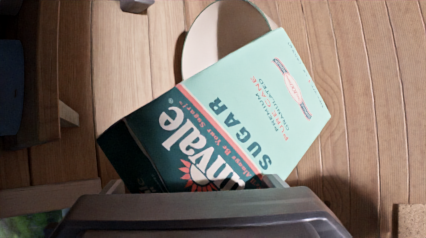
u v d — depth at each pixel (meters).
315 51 0.510
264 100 0.217
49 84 0.266
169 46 0.646
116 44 0.563
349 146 0.482
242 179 0.191
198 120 0.182
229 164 0.188
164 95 0.173
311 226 0.103
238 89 0.206
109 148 0.176
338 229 0.107
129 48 0.582
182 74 0.603
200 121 0.183
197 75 0.190
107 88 0.549
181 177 0.168
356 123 0.470
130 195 0.124
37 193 0.452
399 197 0.422
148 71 0.609
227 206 0.114
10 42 0.298
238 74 0.210
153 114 0.166
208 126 0.185
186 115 0.178
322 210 0.107
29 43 0.279
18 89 0.290
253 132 0.204
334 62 0.487
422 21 0.368
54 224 0.126
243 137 0.198
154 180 0.163
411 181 0.407
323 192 0.523
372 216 0.456
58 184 0.478
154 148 0.162
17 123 0.309
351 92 0.471
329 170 0.511
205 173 0.177
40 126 0.259
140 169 0.165
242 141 0.197
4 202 0.414
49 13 0.263
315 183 0.531
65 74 0.495
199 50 0.612
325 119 0.268
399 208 0.419
